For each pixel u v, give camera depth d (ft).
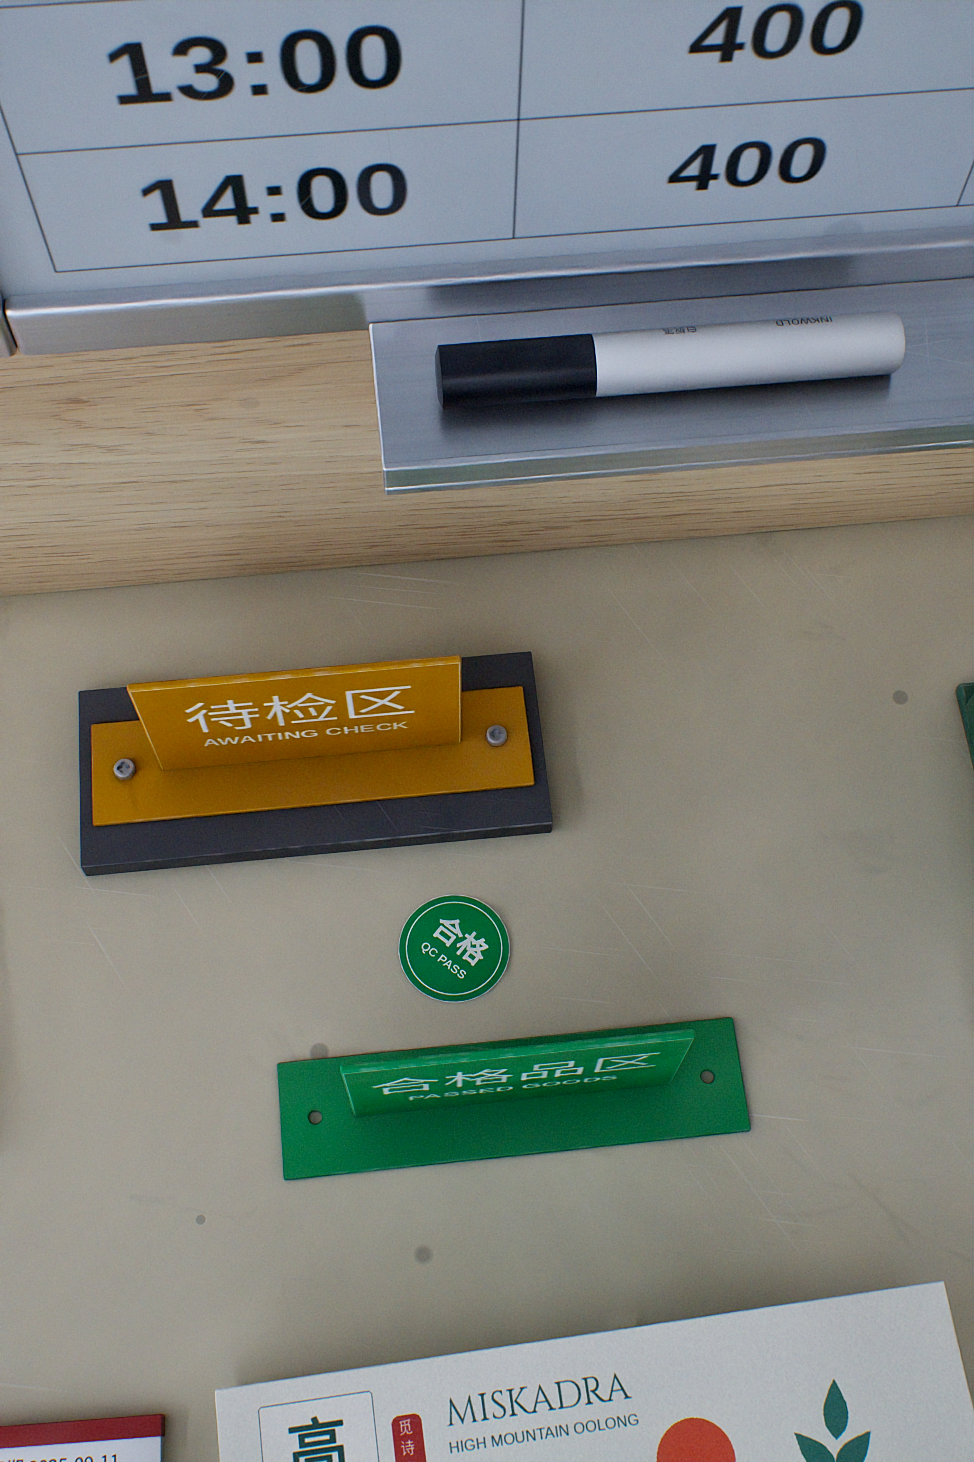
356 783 2.060
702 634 2.193
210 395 1.839
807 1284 1.882
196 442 1.918
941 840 2.089
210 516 2.065
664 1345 1.729
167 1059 1.965
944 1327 1.741
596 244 1.615
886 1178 1.929
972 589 2.226
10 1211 1.896
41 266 1.560
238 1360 1.840
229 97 1.396
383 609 2.198
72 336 1.626
